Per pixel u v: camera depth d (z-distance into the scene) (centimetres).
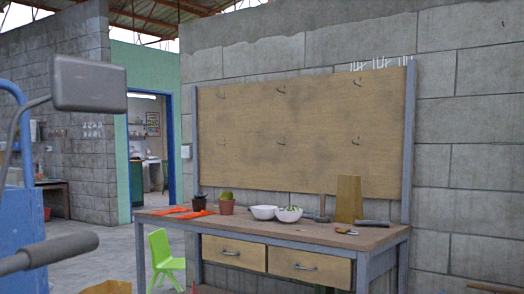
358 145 227.9
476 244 200.7
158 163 1094.8
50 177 673.2
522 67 181.9
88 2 614.3
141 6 956.1
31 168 128.6
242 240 215.1
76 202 684.7
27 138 126.9
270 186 265.6
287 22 247.3
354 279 182.5
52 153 712.8
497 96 188.6
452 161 203.0
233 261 220.2
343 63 230.1
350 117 228.8
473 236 201.2
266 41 257.6
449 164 204.0
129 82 641.1
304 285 261.5
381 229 205.3
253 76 266.3
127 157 649.3
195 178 301.4
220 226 221.2
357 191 218.5
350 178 216.7
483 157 194.9
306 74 243.9
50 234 586.0
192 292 275.5
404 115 211.6
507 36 183.9
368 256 177.3
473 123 195.6
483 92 191.8
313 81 239.5
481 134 194.1
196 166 299.4
